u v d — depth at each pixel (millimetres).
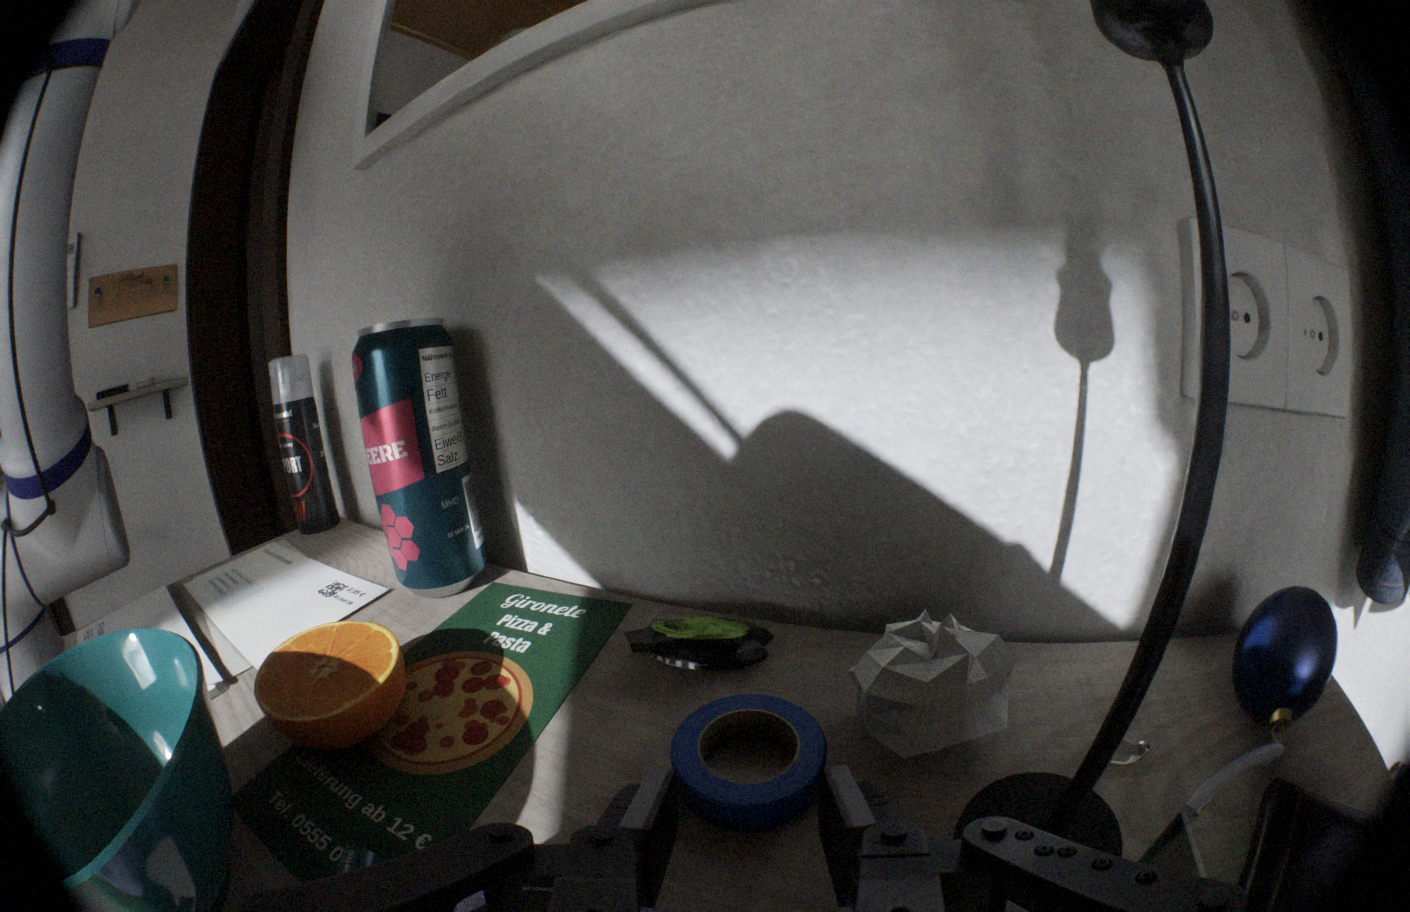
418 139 261
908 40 145
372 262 308
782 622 242
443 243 271
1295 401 96
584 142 216
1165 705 113
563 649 212
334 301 344
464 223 260
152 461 690
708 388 226
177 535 763
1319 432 93
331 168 314
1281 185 76
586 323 243
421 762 134
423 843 99
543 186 232
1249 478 124
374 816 104
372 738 140
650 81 194
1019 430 175
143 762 59
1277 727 57
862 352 194
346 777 117
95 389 488
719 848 109
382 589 260
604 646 216
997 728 115
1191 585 148
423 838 101
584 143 217
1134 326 142
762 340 210
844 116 168
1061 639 184
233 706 132
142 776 54
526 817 118
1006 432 177
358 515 405
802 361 205
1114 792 89
